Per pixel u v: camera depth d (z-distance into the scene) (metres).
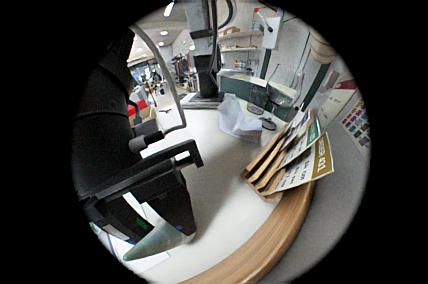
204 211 0.105
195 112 0.269
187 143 0.050
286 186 0.074
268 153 0.158
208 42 0.117
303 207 0.055
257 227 0.088
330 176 0.052
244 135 0.202
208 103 0.269
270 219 0.085
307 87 0.491
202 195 0.121
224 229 0.089
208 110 0.276
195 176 0.140
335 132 0.074
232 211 0.106
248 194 0.122
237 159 0.163
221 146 0.182
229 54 1.211
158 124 0.083
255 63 0.987
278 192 0.088
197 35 0.096
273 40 0.220
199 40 0.110
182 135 0.200
